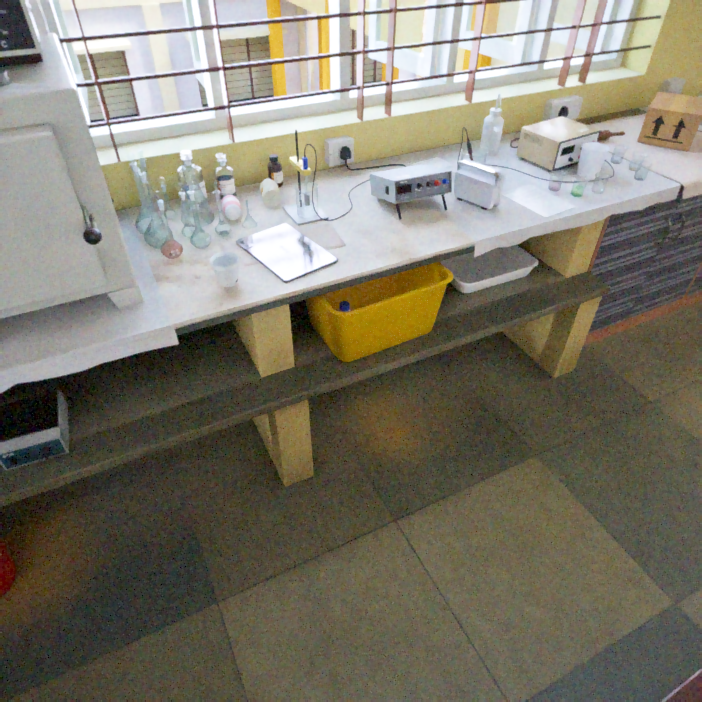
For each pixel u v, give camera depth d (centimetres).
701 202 213.0
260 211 177.0
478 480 187.0
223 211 176.9
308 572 162.0
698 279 252.2
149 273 149.1
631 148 220.1
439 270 167.7
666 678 140.8
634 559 165.5
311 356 168.2
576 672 141.8
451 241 162.7
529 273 204.2
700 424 206.7
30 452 133.9
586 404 214.3
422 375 226.5
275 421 162.1
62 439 135.8
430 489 184.2
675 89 257.4
